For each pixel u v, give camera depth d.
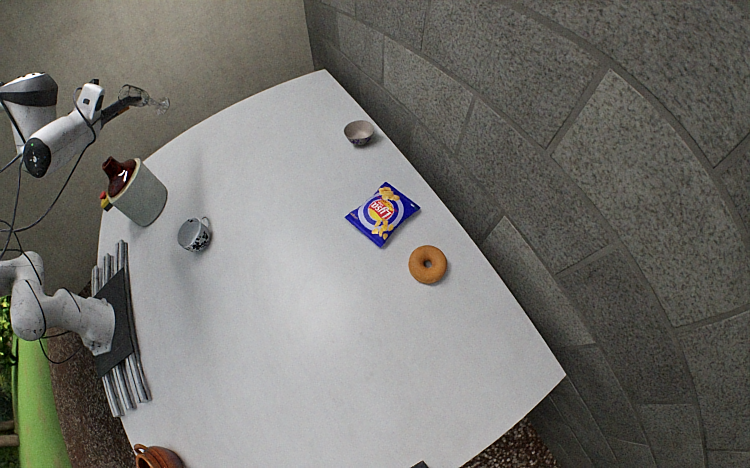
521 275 0.630
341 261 0.597
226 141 0.735
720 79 0.079
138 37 0.388
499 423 0.474
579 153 0.328
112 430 0.588
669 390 0.290
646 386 0.351
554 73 0.286
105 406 0.651
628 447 0.431
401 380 0.501
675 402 0.274
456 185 0.696
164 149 0.711
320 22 0.849
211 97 1.020
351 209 0.657
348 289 0.572
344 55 0.850
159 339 0.450
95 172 0.666
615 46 0.182
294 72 1.241
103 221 0.548
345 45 0.790
